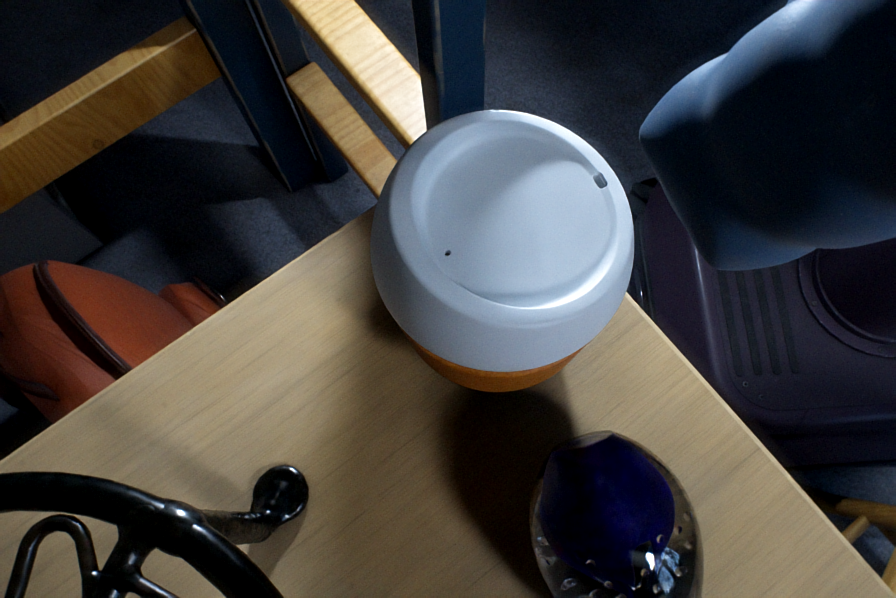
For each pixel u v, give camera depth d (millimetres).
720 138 116
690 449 326
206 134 1220
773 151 108
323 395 336
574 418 331
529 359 229
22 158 805
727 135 114
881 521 840
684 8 1282
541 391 335
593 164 242
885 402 865
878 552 1003
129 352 724
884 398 866
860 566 310
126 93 827
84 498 219
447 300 212
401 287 222
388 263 224
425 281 213
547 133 244
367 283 352
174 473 326
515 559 313
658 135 131
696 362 906
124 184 1194
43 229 1045
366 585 310
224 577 212
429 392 335
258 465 326
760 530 315
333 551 315
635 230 1025
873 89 90
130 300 815
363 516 319
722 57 128
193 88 888
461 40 425
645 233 986
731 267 136
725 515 317
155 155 1209
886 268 765
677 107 128
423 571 312
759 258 129
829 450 885
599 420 330
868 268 793
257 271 1144
